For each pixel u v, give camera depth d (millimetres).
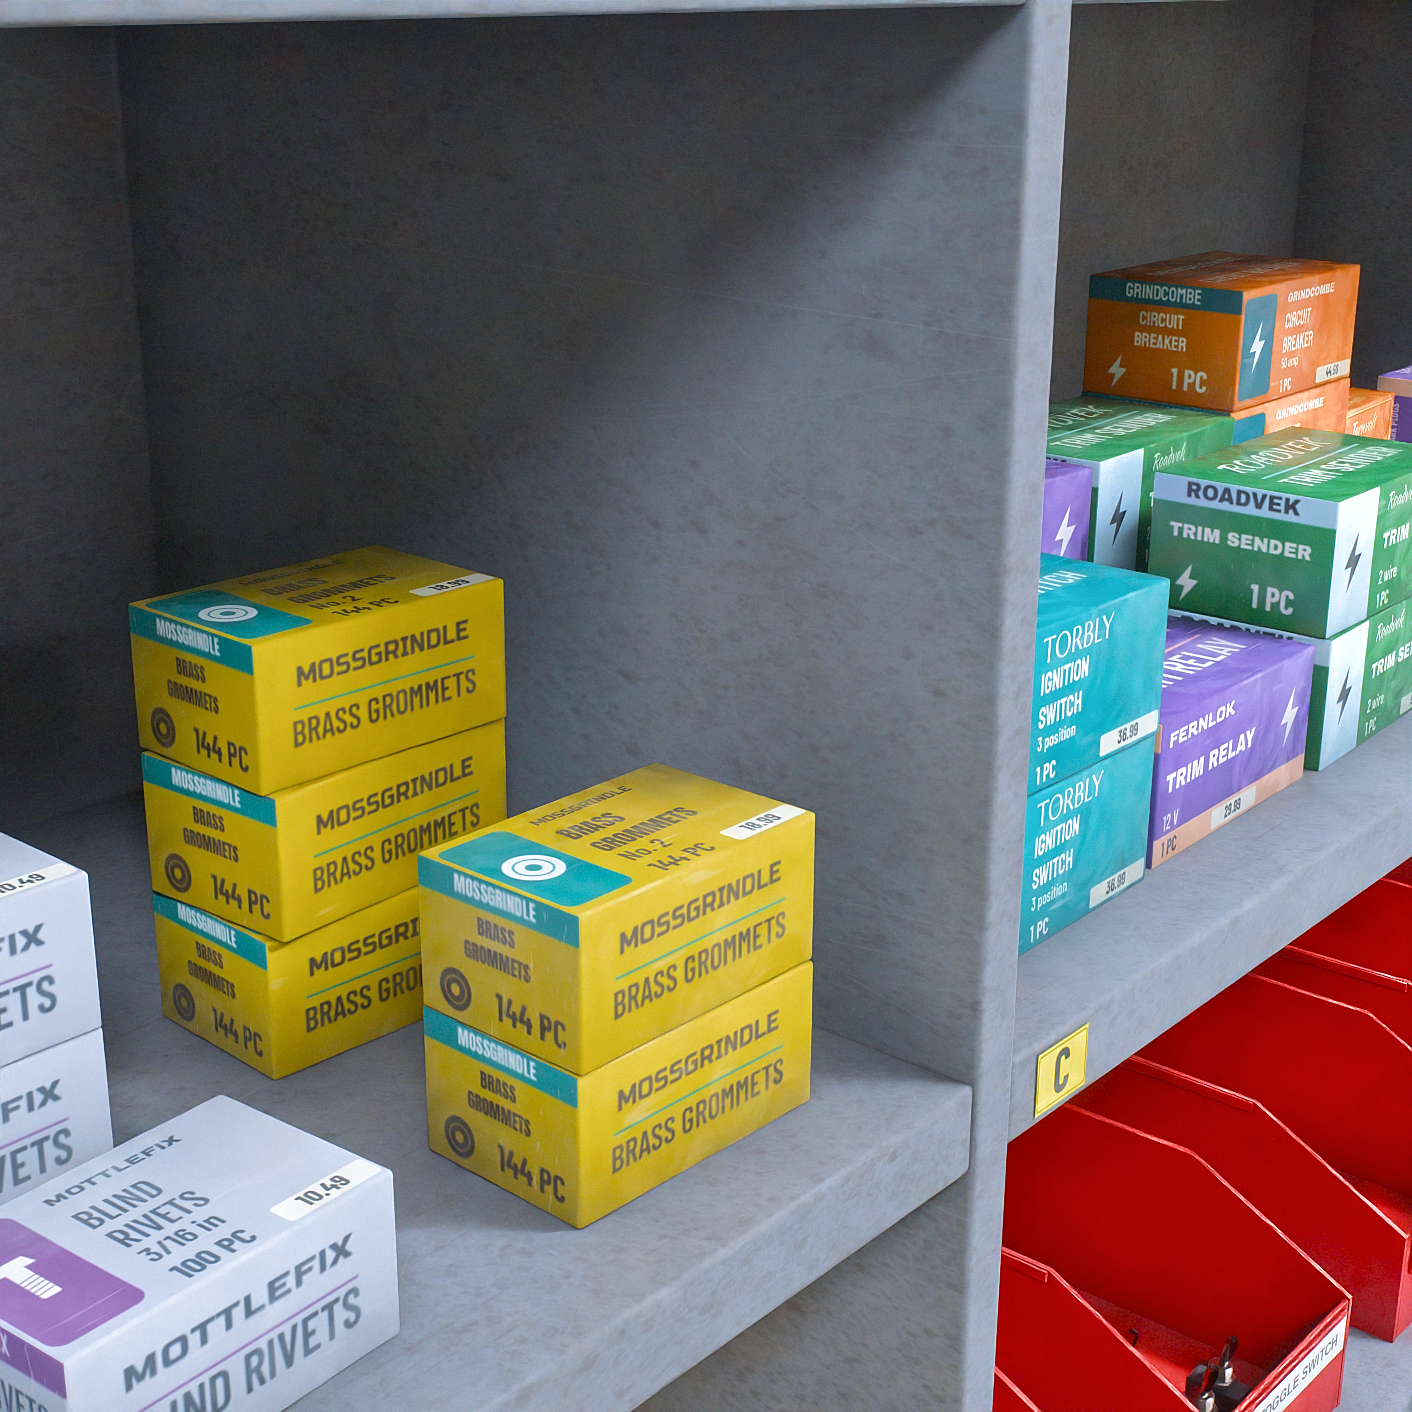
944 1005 657
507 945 573
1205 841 840
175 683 643
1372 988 1270
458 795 687
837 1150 621
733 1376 761
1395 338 1543
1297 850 832
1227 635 898
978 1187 670
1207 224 1470
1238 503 903
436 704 669
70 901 573
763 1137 627
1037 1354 994
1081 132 1325
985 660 616
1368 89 1512
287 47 743
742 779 688
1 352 796
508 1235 578
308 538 801
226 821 643
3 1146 574
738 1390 761
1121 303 1069
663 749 708
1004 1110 672
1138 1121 1175
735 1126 622
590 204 671
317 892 647
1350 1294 1036
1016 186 572
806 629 656
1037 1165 1138
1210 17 1414
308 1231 502
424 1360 527
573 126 667
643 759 715
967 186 582
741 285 640
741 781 689
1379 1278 1098
